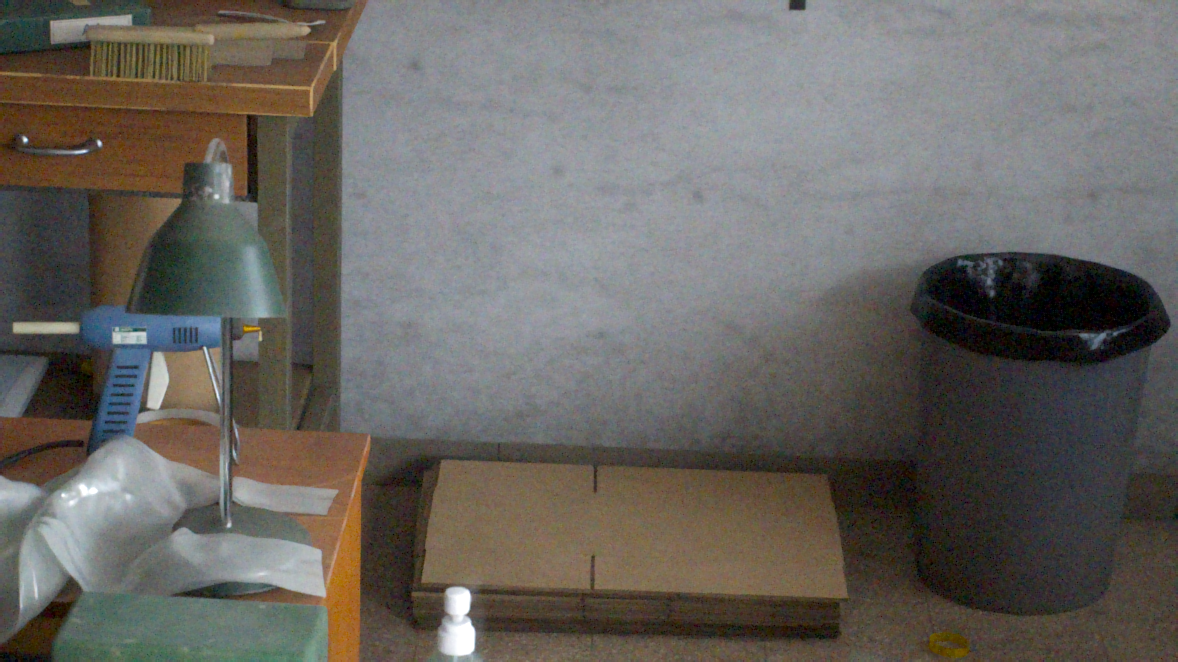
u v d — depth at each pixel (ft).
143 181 11.987
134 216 13.163
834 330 14.568
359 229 14.377
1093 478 13.519
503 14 13.975
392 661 12.947
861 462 14.815
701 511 14.086
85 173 11.975
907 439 14.786
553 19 13.983
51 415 13.632
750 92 14.115
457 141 14.209
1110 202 14.318
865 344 14.596
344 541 8.113
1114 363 13.293
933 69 14.071
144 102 11.705
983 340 13.192
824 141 14.205
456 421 14.754
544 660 13.034
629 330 14.571
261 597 7.623
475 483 14.279
